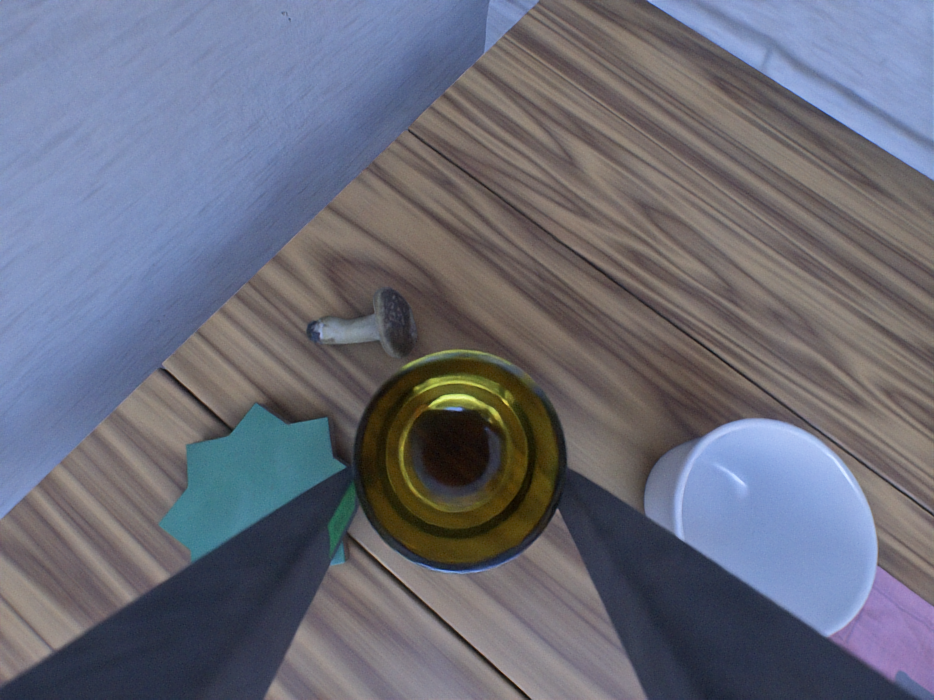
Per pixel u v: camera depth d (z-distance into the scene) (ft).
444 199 0.871
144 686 0.211
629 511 0.414
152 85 0.695
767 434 0.612
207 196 0.924
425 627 0.676
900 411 0.805
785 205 0.908
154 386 0.748
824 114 0.975
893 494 0.765
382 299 0.697
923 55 0.805
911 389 0.818
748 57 1.009
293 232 1.258
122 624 0.253
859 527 0.570
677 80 0.979
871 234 0.901
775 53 0.972
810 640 0.246
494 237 0.855
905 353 0.836
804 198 0.915
